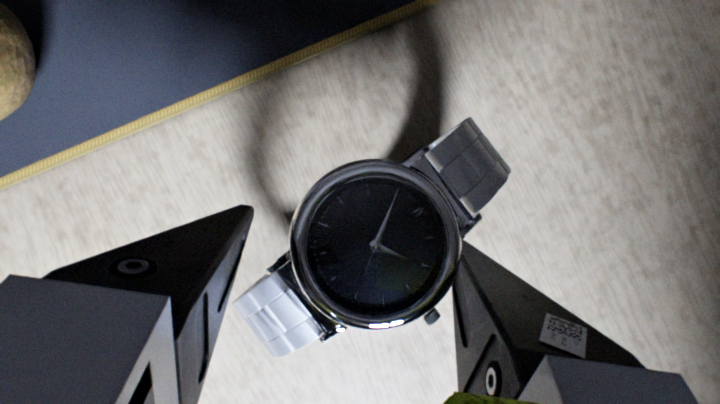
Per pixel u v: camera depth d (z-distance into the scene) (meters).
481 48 0.198
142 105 0.189
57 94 0.188
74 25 0.188
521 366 0.081
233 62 0.191
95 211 0.192
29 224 0.191
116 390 0.054
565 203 0.199
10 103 0.163
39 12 0.188
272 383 0.194
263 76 0.191
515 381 0.080
